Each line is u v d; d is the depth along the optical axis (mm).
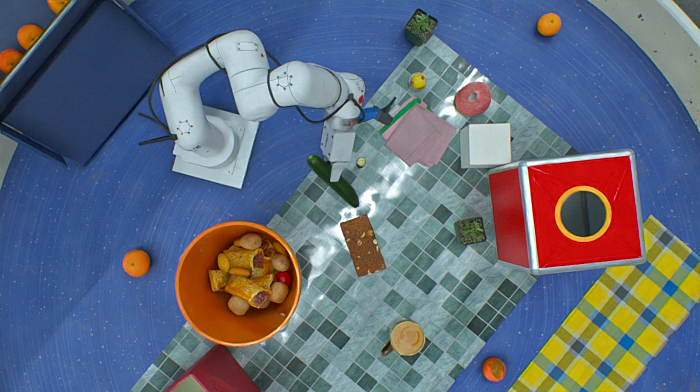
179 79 1062
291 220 1364
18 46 1162
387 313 1360
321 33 1374
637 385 1357
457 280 1361
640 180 1367
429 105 1370
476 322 1359
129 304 1361
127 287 1362
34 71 1161
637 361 1357
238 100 971
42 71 1179
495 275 1361
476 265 1362
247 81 957
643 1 1285
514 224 1195
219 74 1373
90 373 1358
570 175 1116
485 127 1276
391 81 1371
